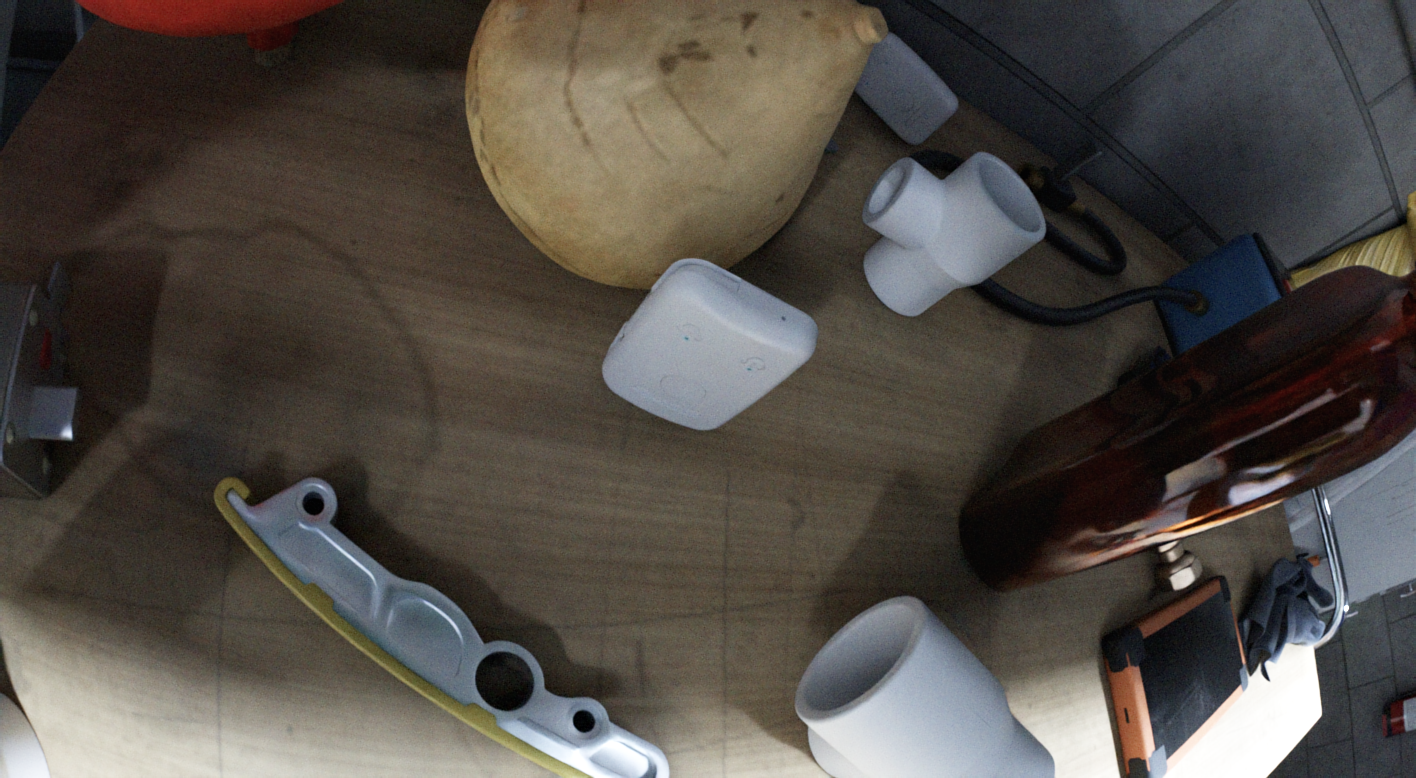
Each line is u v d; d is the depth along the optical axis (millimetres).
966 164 231
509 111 137
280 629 107
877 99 333
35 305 68
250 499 110
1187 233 597
